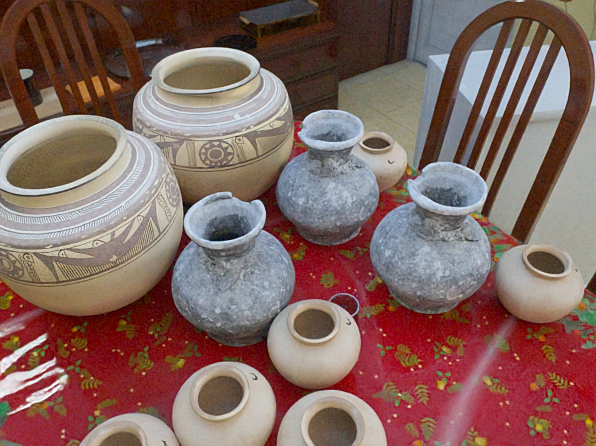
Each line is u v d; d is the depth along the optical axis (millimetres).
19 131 1601
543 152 1260
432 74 1387
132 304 768
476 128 1178
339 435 590
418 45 3017
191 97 761
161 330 730
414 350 690
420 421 614
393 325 723
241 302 626
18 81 1151
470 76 1292
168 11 2119
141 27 2091
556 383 644
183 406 551
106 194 617
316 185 768
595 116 1210
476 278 664
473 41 1048
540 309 655
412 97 2753
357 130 774
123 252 622
